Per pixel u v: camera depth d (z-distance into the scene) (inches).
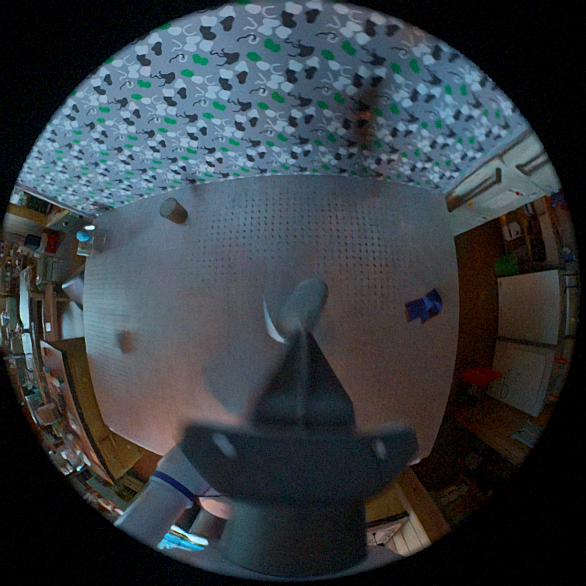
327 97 11.85
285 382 4.31
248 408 24.05
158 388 24.81
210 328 24.94
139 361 25.22
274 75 9.45
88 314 26.42
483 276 55.05
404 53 4.85
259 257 25.17
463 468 47.40
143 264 26.08
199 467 2.02
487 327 53.64
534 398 20.79
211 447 2.36
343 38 5.08
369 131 15.68
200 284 25.35
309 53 7.03
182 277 25.56
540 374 21.68
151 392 24.83
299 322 6.46
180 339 25.06
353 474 2.01
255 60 7.67
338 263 24.65
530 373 27.14
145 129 12.52
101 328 26.02
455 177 19.24
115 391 25.19
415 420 22.56
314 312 8.83
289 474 2.08
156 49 3.76
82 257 64.82
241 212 25.67
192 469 14.62
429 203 24.49
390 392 23.22
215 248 25.54
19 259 49.49
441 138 13.18
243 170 24.25
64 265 66.07
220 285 25.20
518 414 26.20
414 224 24.43
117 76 4.32
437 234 24.16
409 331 23.63
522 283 37.97
